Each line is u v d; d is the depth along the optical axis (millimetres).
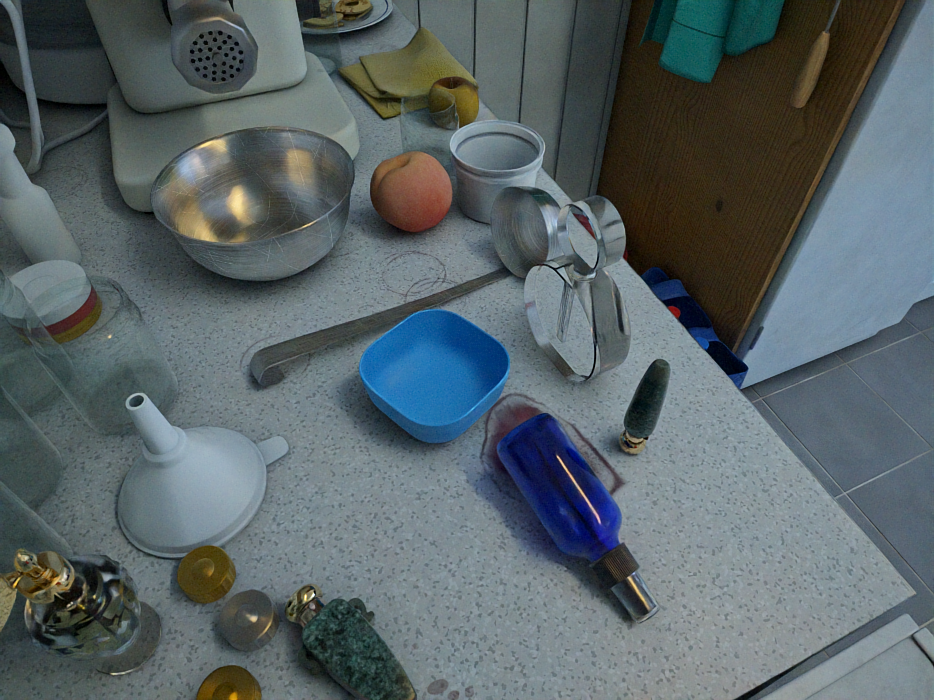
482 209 643
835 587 412
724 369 1438
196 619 394
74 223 653
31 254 577
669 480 464
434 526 438
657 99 1391
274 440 478
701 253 1412
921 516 1419
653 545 431
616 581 389
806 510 448
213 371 526
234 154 628
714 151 1277
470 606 403
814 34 988
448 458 474
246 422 493
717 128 1249
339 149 604
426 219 611
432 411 495
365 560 422
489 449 480
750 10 966
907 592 409
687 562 423
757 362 1467
